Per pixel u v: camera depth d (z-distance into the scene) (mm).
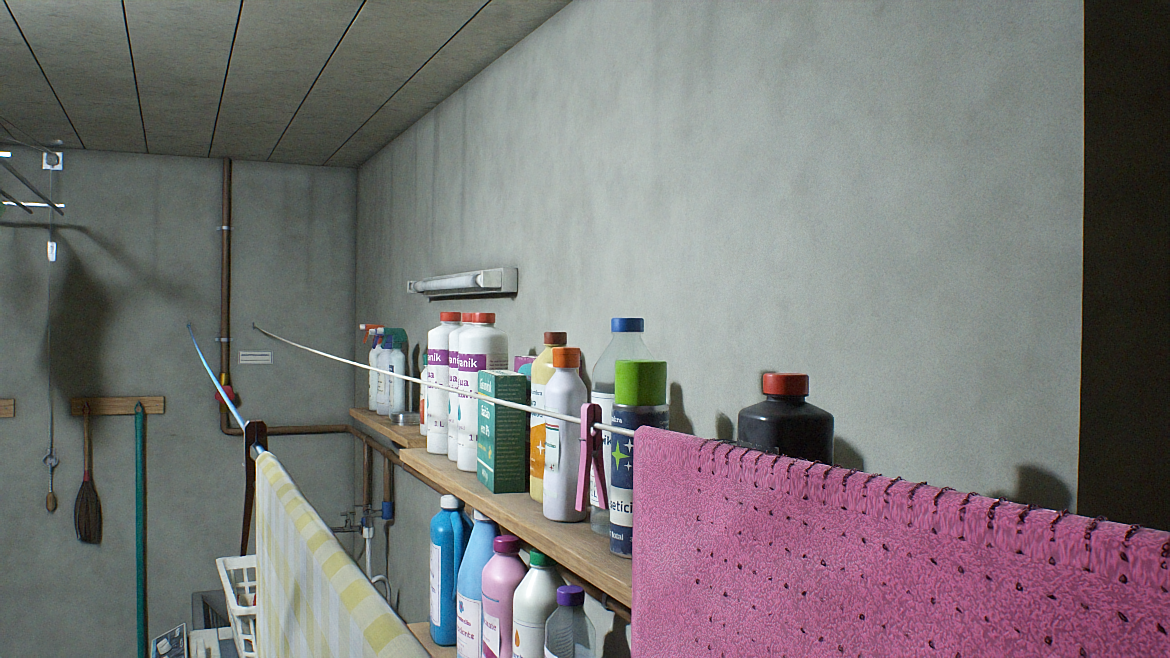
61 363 3020
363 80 2123
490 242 1966
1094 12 683
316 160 3245
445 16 1660
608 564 905
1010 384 741
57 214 3007
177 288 3168
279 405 3319
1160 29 717
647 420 920
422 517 2486
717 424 1145
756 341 1070
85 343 3050
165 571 3165
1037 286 717
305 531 279
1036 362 718
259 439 481
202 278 3202
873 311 890
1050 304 706
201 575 3215
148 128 2685
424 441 1953
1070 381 689
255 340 3280
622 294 1389
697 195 1192
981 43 768
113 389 3089
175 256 3164
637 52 1348
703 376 1176
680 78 1233
